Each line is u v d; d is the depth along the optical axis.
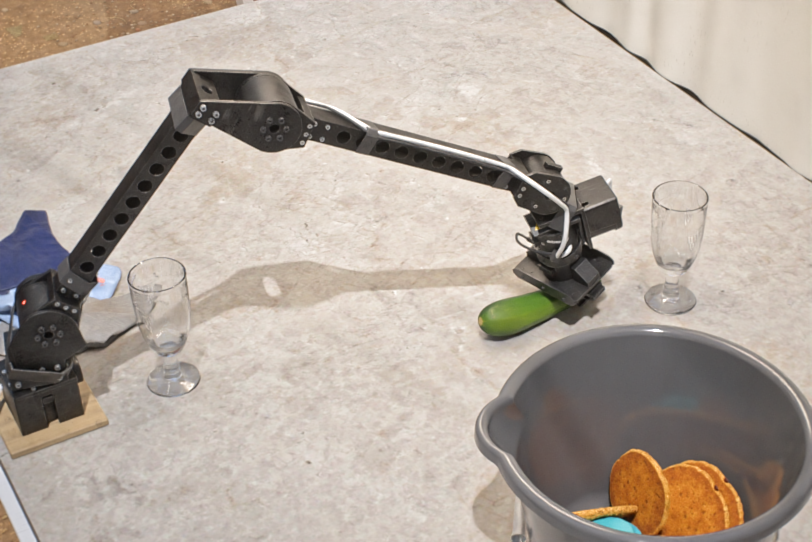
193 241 2.313
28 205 2.405
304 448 1.943
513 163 1.975
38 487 1.900
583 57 2.733
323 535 1.821
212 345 2.113
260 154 2.505
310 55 2.768
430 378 2.044
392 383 2.038
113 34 4.645
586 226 2.027
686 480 1.769
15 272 2.242
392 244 2.292
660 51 2.653
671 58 2.633
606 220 2.029
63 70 2.750
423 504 1.858
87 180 2.457
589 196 2.028
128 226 1.853
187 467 1.921
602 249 2.267
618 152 2.478
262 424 1.981
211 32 2.850
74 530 1.840
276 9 2.917
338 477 1.899
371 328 2.133
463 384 2.033
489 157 1.958
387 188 2.414
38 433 1.964
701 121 2.547
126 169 2.480
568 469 1.796
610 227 2.043
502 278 2.217
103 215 1.851
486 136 2.529
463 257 2.261
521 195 1.967
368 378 2.048
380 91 2.657
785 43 2.352
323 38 2.819
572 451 1.788
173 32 2.854
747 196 2.367
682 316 2.134
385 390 2.028
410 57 2.751
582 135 2.523
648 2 2.658
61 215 2.380
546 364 1.708
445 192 2.400
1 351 2.105
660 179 2.412
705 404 1.753
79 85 2.705
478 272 2.230
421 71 2.709
